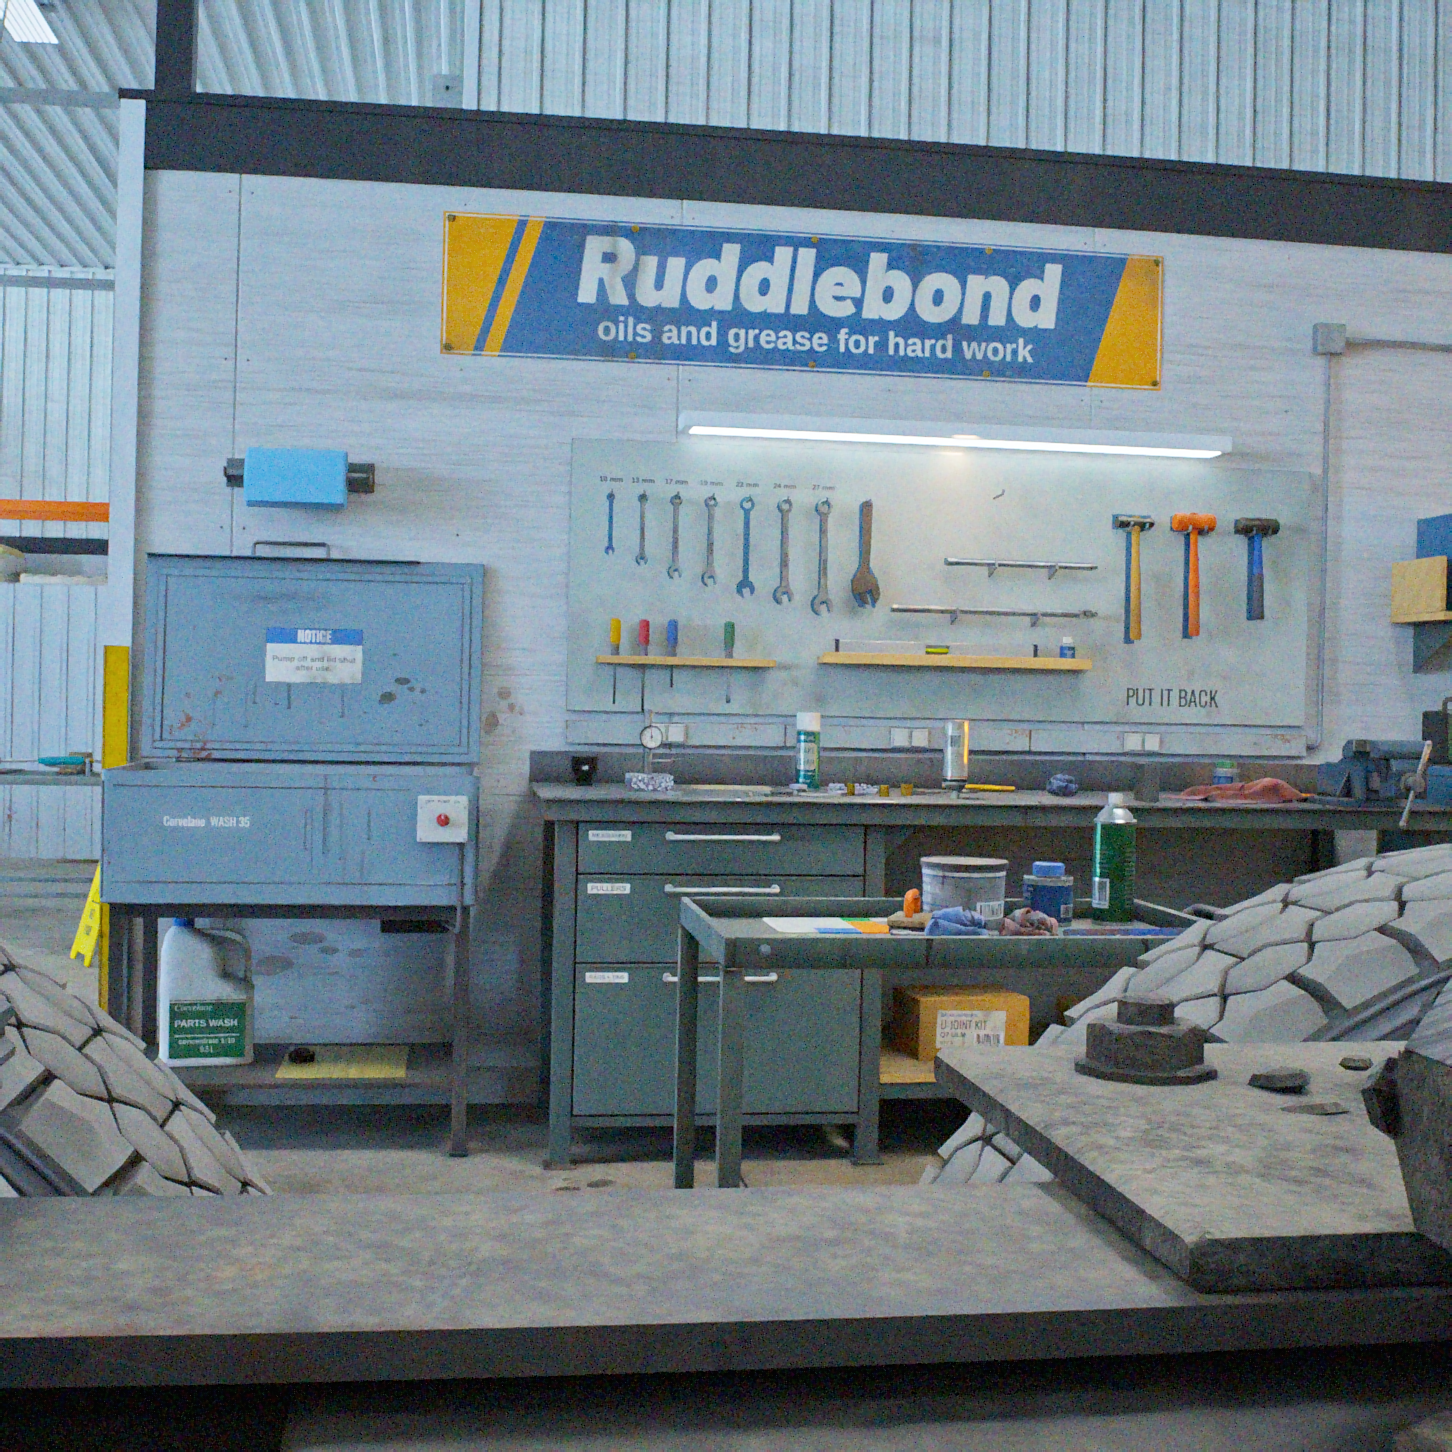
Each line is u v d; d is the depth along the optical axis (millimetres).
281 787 4246
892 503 5066
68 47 12229
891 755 5102
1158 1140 412
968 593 5103
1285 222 5231
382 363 4875
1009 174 5105
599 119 4922
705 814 4270
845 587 5050
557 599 4956
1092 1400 332
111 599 4756
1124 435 5055
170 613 4768
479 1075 4924
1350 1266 341
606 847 4260
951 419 5113
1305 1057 515
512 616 4938
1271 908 1166
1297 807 4480
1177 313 5209
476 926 4937
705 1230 376
